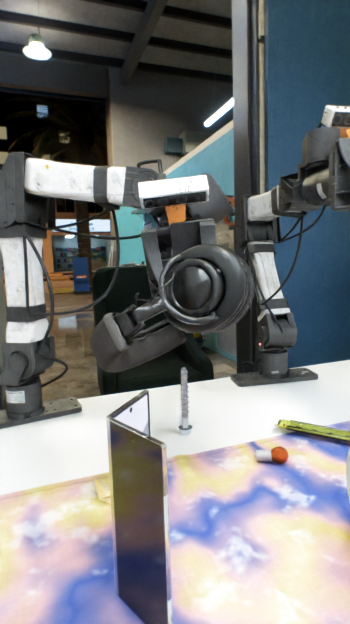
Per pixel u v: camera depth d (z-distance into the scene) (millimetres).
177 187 503
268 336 873
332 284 1587
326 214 1551
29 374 694
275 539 404
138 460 296
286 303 906
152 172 600
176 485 505
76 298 10794
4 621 320
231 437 638
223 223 3678
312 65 1479
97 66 7812
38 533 423
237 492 487
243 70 1596
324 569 364
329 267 1577
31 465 567
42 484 518
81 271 12239
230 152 3589
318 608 324
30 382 726
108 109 8161
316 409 744
